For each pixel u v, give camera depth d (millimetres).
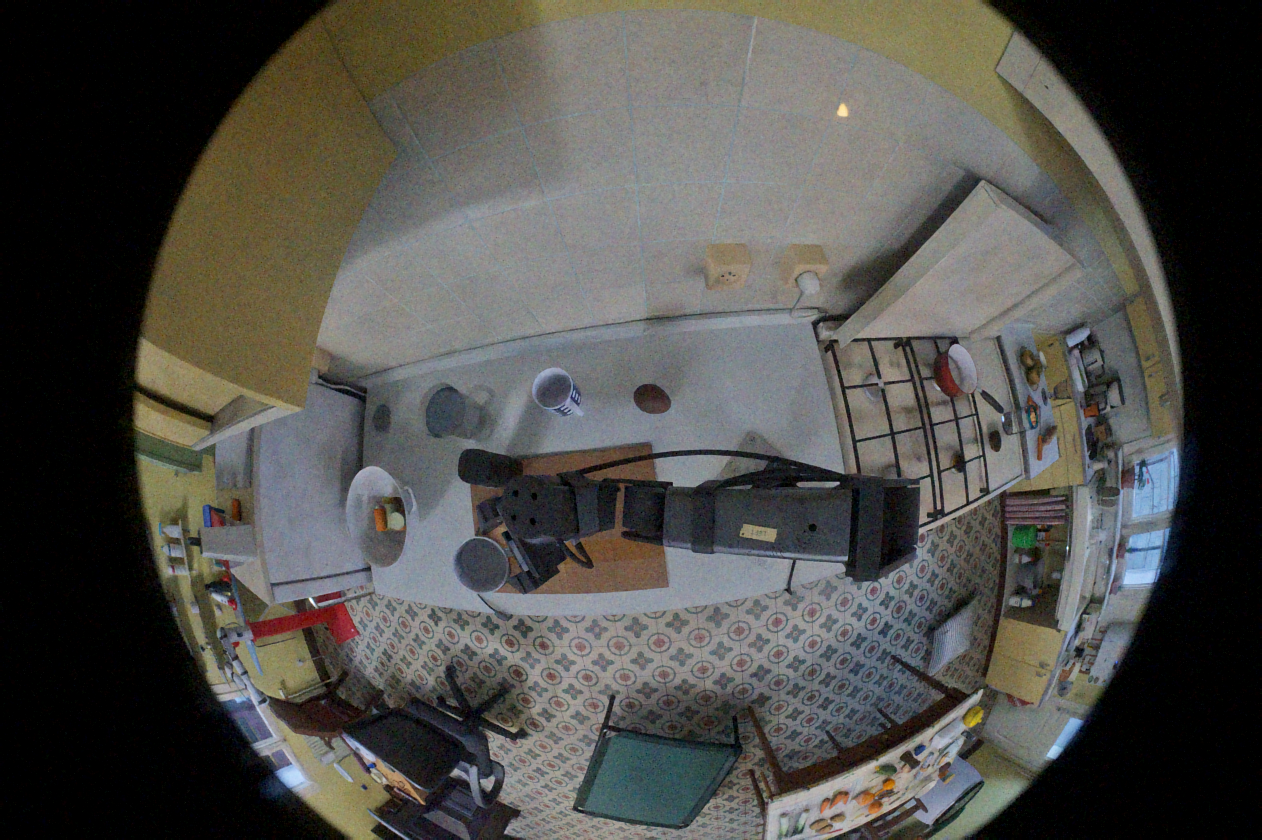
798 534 237
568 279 499
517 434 671
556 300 553
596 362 704
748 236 440
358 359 569
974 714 452
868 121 213
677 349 709
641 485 327
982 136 155
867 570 191
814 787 514
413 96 135
